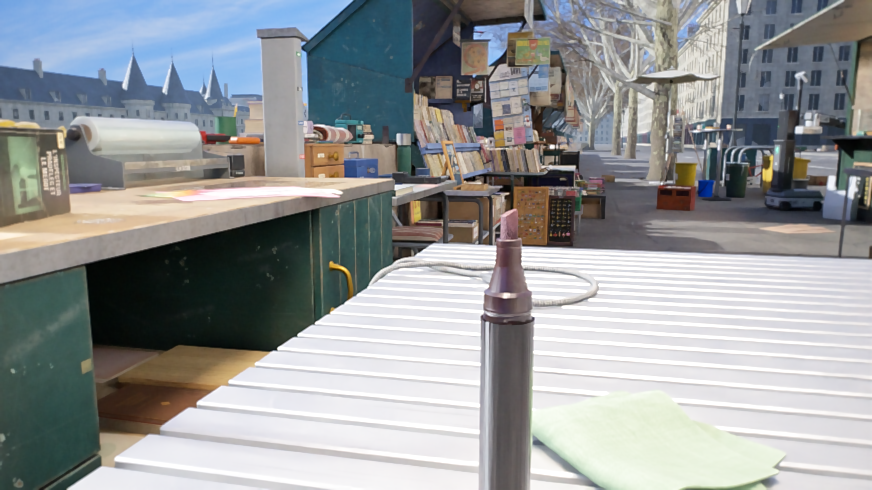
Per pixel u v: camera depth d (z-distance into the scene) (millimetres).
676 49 15005
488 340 176
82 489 309
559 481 324
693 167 10485
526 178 6601
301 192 1181
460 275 806
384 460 345
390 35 3691
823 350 516
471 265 833
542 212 5569
